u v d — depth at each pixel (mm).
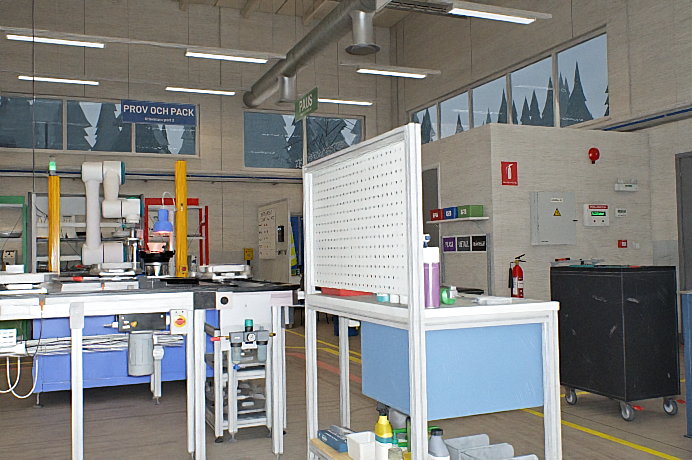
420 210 2205
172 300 3198
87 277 9548
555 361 2393
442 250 7707
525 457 2395
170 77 12156
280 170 12980
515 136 6993
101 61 11708
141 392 5238
